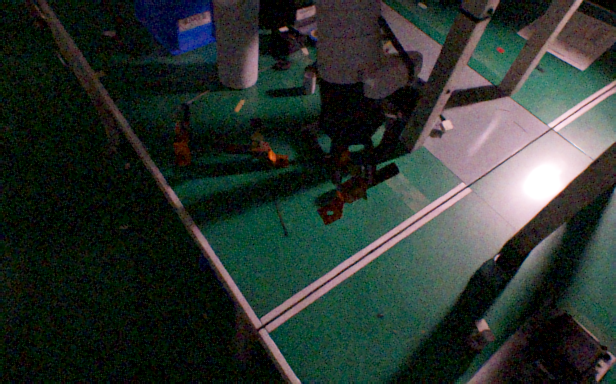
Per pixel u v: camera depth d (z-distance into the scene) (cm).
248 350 128.4
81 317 137.4
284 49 103.2
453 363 63.8
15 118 183.1
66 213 159.0
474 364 64.0
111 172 172.4
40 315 136.2
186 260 153.6
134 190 168.6
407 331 65.8
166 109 87.7
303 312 65.6
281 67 99.3
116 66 93.7
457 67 71.4
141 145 81.2
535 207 84.2
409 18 120.4
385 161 86.6
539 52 94.0
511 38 120.9
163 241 157.0
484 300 70.6
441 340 65.7
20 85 195.0
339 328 64.8
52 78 200.2
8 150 172.7
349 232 75.3
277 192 78.6
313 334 63.8
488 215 81.4
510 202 84.2
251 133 86.7
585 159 94.4
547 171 90.7
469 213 81.2
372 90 41.4
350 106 46.9
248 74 91.4
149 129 83.9
